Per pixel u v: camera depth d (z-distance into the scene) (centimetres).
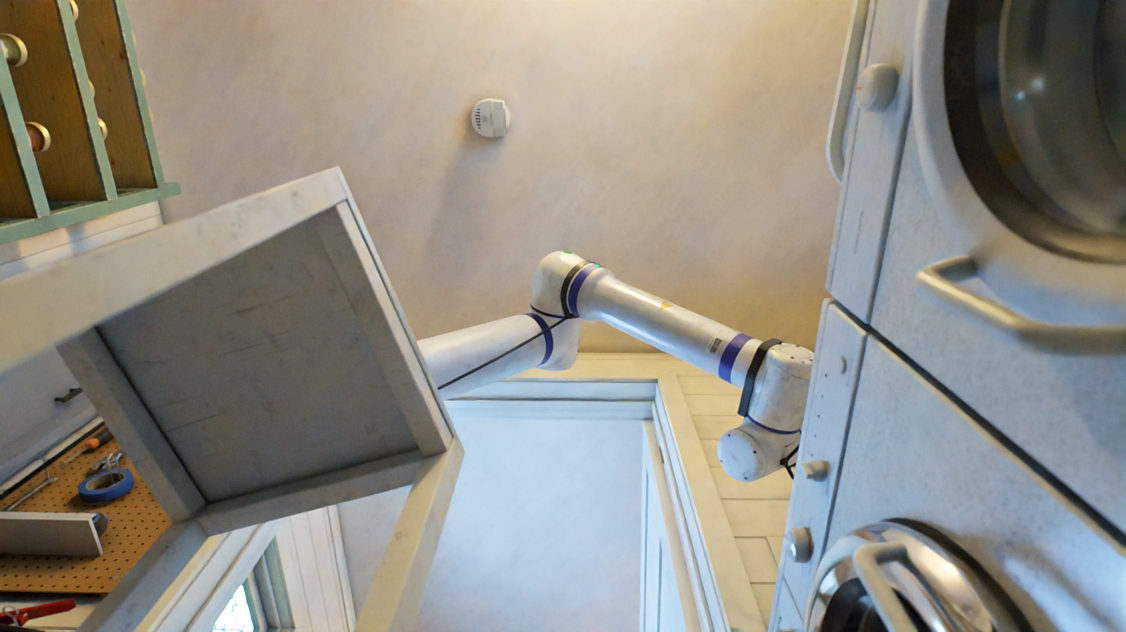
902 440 63.3
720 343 112.8
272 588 237.6
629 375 215.8
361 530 293.1
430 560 62.9
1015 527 46.8
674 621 151.5
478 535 293.3
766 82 202.6
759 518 147.0
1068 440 41.8
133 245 36.5
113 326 75.0
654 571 193.7
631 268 226.1
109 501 148.4
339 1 195.3
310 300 73.5
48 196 161.5
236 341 75.5
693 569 141.0
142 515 143.7
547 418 220.0
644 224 220.2
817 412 84.6
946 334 56.0
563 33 198.0
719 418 191.3
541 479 281.4
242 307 73.9
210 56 201.5
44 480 152.9
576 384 214.4
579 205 218.0
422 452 76.8
